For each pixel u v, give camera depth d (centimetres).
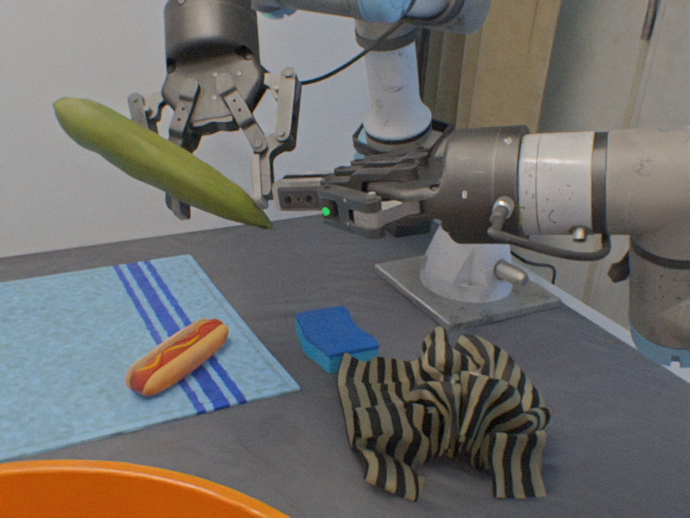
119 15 99.0
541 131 151.9
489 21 133.1
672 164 41.1
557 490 68.7
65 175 104.5
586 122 141.4
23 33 94.6
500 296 99.6
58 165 103.4
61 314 91.1
